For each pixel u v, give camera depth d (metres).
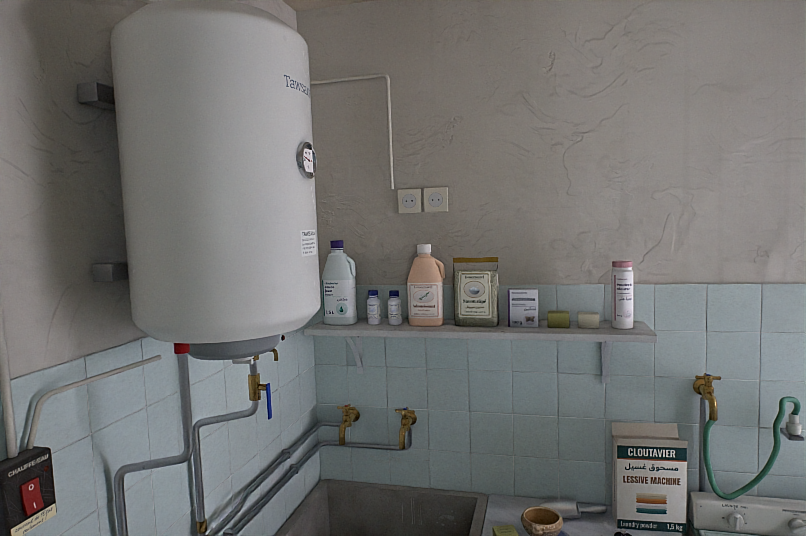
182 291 0.949
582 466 1.869
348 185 1.993
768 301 1.682
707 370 1.743
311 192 1.094
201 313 0.951
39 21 0.968
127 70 0.946
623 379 1.809
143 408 1.197
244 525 1.530
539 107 1.803
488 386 1.925
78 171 1.044
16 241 0.920
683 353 1.756
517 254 1.865
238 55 0.938
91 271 1.071
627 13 1.712
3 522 0.844
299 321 1.062
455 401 1.960
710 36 1.661
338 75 1.964
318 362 2.080
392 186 1.926
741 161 1.671
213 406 1.446
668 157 1.721
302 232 1.050
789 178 1.644
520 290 1.743
